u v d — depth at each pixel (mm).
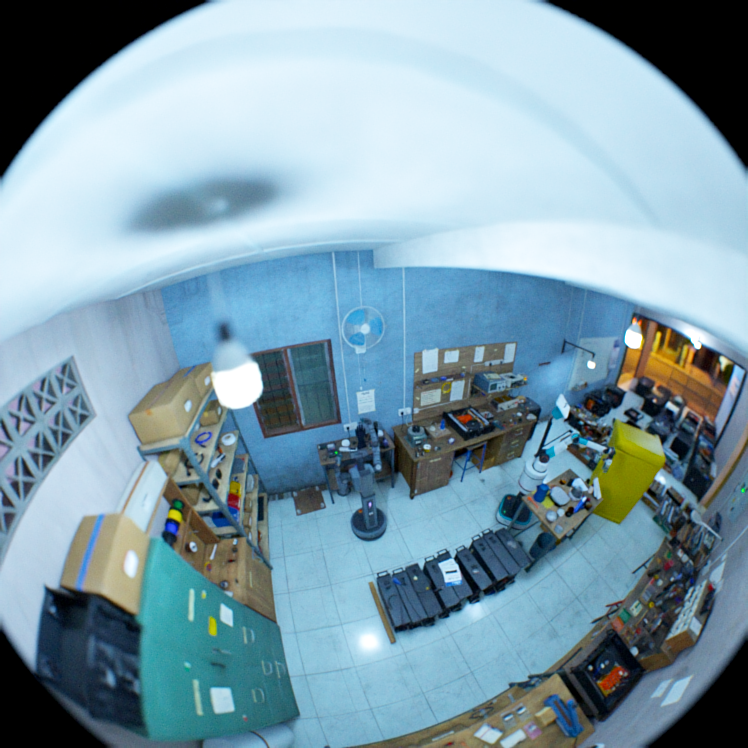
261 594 1797
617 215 313
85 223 149
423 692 1198
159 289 1753
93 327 872
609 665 521
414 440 3047
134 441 1281
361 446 3156
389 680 1344
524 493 2505
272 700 822
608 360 5024
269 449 3102
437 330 3047
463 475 3525
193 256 912
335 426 3256
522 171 294
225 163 230
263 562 2221
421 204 652
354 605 2095
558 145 158
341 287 2452
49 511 368
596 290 2759
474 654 1480
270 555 2599
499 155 255
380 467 2553
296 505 3311
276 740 517
